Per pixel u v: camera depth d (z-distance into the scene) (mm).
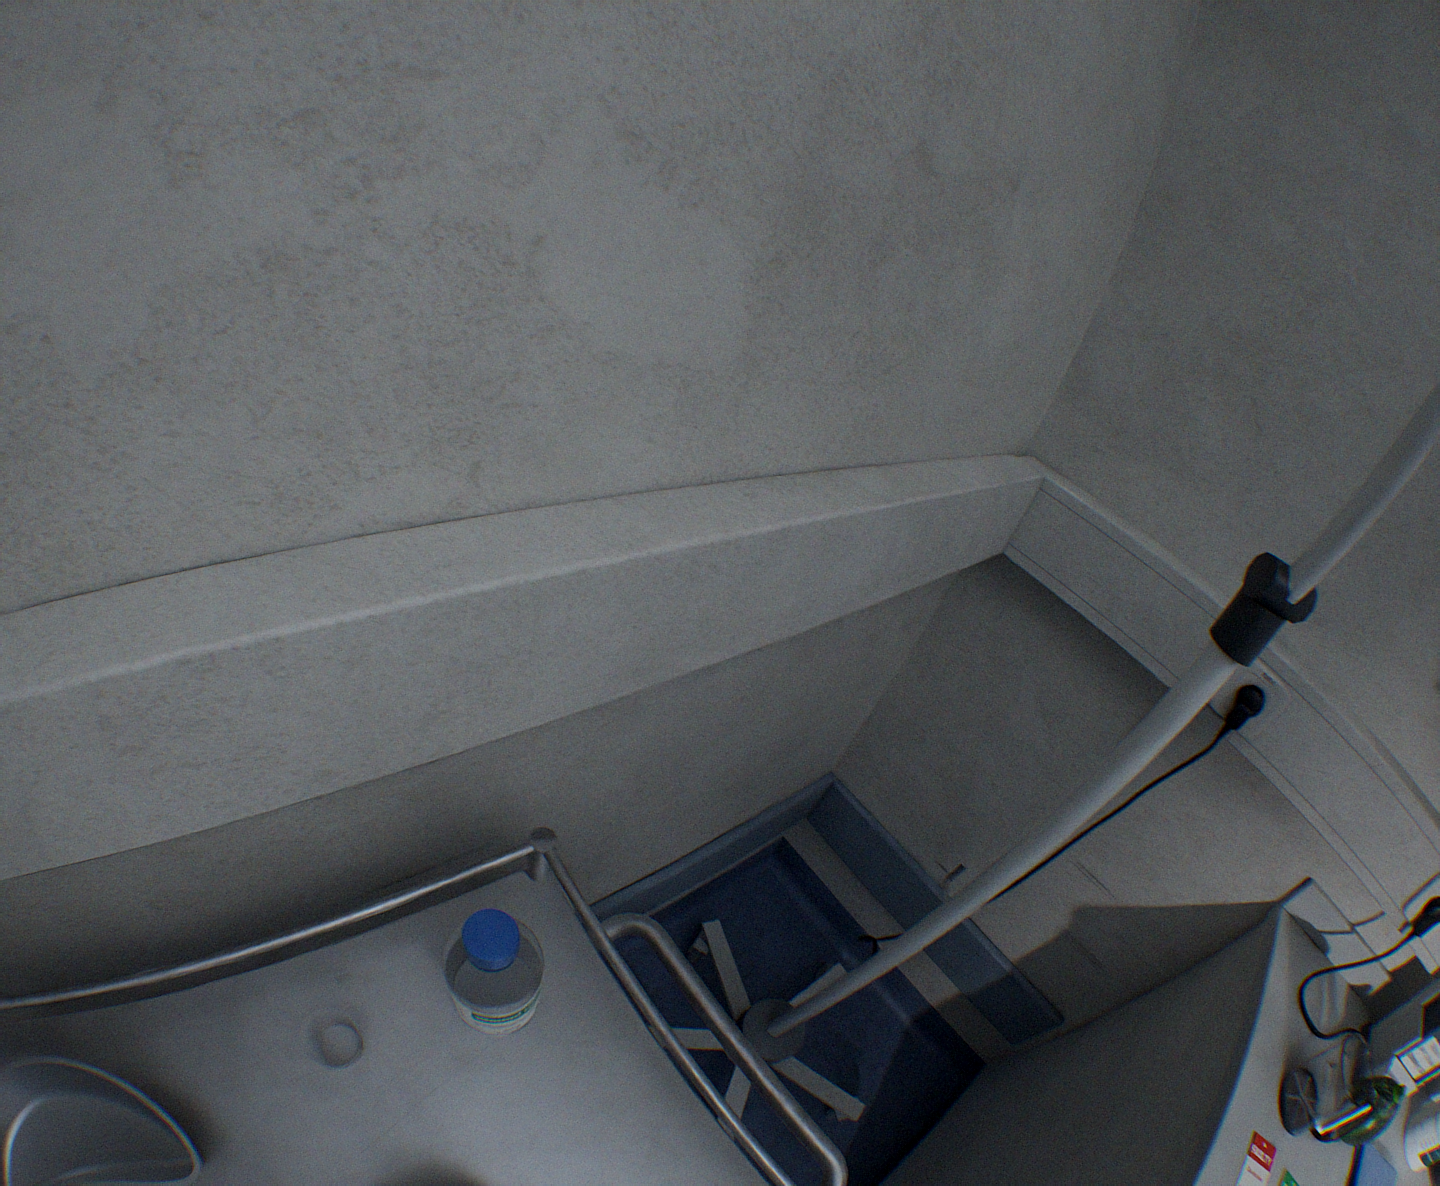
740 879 1378
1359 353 390
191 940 367
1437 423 156
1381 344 362
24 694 145
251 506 235
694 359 345
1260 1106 285
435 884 366
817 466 492
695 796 822
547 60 189
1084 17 309
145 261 146
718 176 272
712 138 255
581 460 344
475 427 288
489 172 211
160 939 341
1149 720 375
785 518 407
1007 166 386
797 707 836
